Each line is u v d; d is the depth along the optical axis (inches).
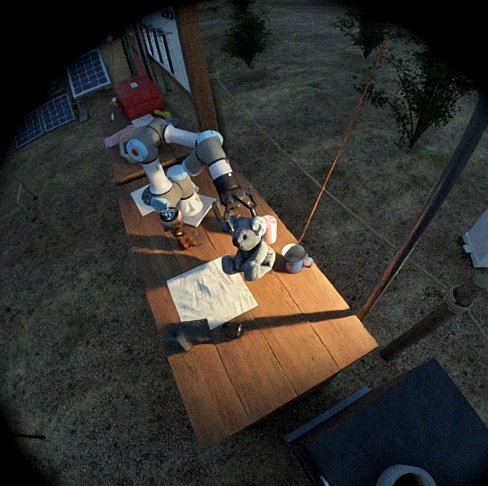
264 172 101.82
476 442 18.55
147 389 61.45
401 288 72.83
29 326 71.15
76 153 119.92
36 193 105.35
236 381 32.60
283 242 43.82
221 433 29.56
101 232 89.28
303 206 91.11
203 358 34.25
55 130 138.63
